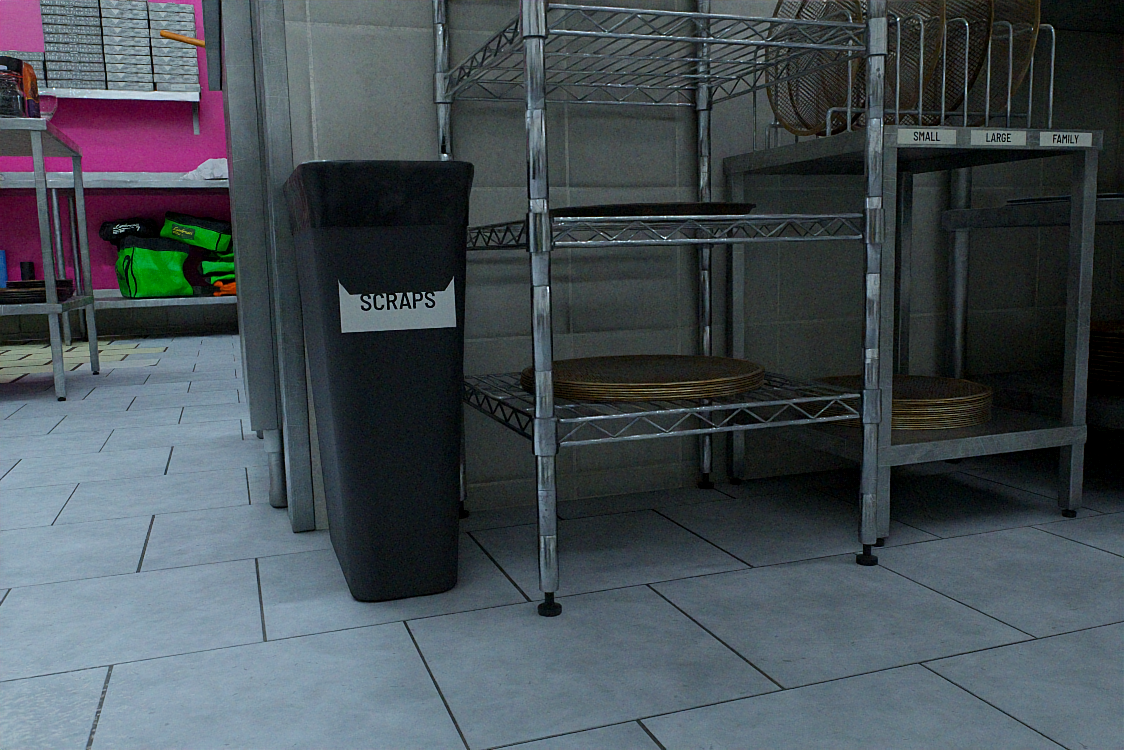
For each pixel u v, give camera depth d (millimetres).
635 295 1675
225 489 1828
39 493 1834
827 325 1815
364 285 1130
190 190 5513
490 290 1586
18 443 2361
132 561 1400
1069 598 1159
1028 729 851
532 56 1060
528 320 1614
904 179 1798
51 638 1118
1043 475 1768
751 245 1740
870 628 1084
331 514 1375
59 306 3040
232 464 2051
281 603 1212
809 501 1631
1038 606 1136
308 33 1445
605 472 1696
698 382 1249
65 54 5342
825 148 1411
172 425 2565
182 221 5493
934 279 1886
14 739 881
